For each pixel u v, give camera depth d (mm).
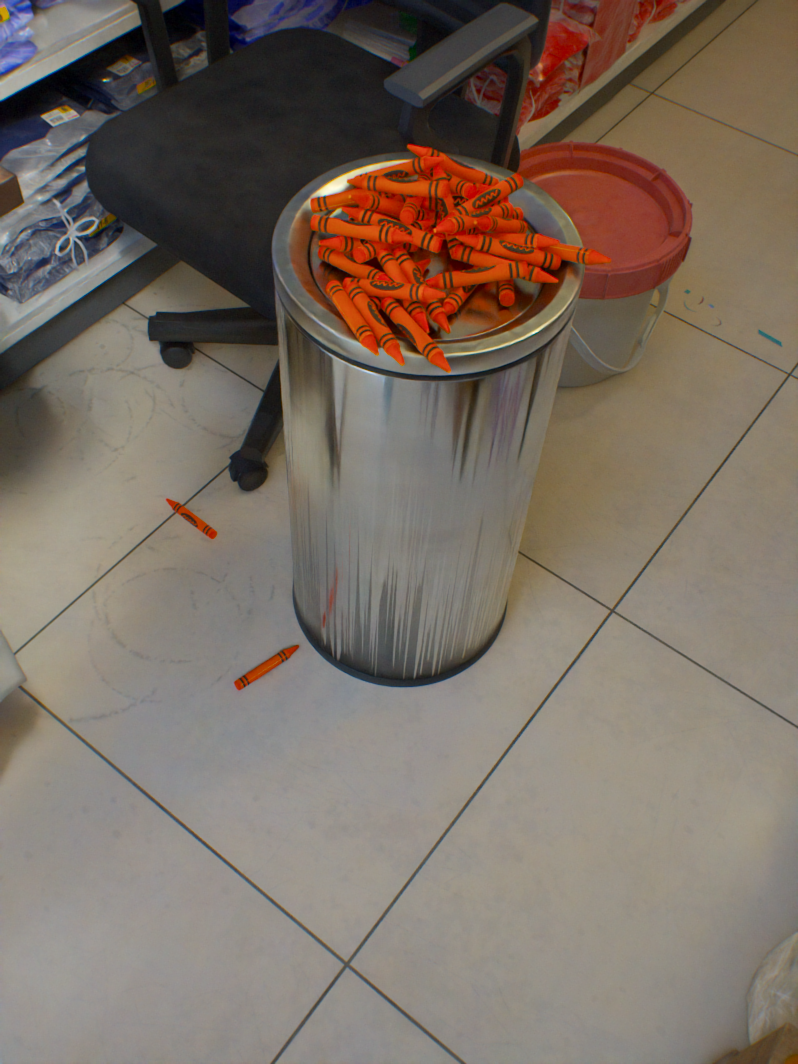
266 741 1337
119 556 1498
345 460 1049
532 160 1664
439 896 1229
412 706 1374
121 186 1337
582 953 1197
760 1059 868
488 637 1400
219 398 1687
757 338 1818
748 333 1824
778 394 1739
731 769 1338
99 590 1463
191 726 1346
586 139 2154
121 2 1443
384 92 1444
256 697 1373
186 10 1765
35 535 1514
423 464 1022
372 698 1379
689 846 1276
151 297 1823
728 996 1175
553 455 1641
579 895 1236
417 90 1056
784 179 2097
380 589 1208
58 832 1257
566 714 1375
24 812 1270
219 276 1283
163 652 1408
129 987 1157
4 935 1185
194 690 1376
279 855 1251
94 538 1515
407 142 1113
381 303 930
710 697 1398
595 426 1681
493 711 1374
